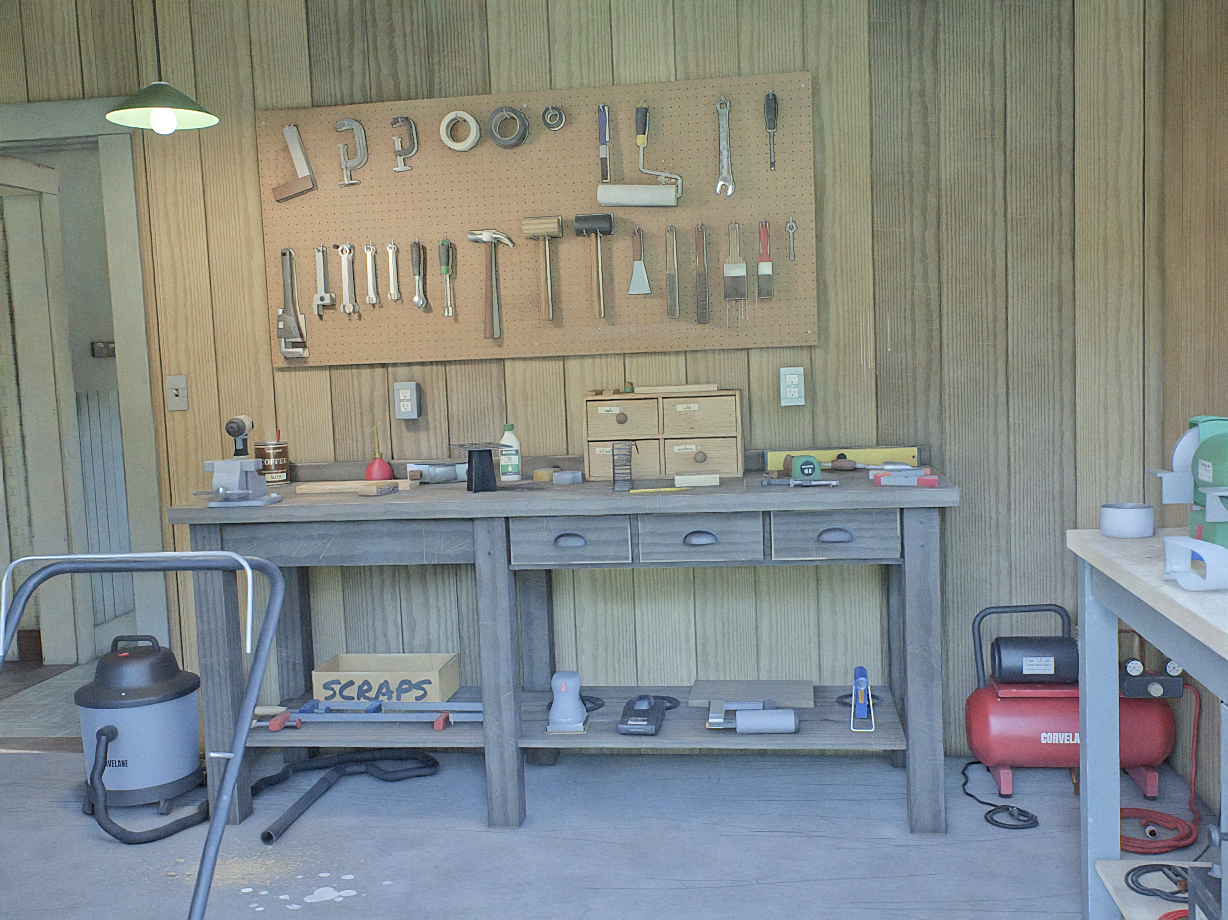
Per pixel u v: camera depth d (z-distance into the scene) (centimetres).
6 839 337.4
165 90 290.4
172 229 390.4
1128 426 355.8
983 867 293.0
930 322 360.6
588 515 318.1
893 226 359.5
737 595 376.4
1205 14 311.0
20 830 343.6
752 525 312.4
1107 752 251.4
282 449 377.8
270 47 380.3
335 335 383.8
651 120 364.0
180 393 394.7
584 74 367.8
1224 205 300.5
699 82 361.0
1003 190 354.4
